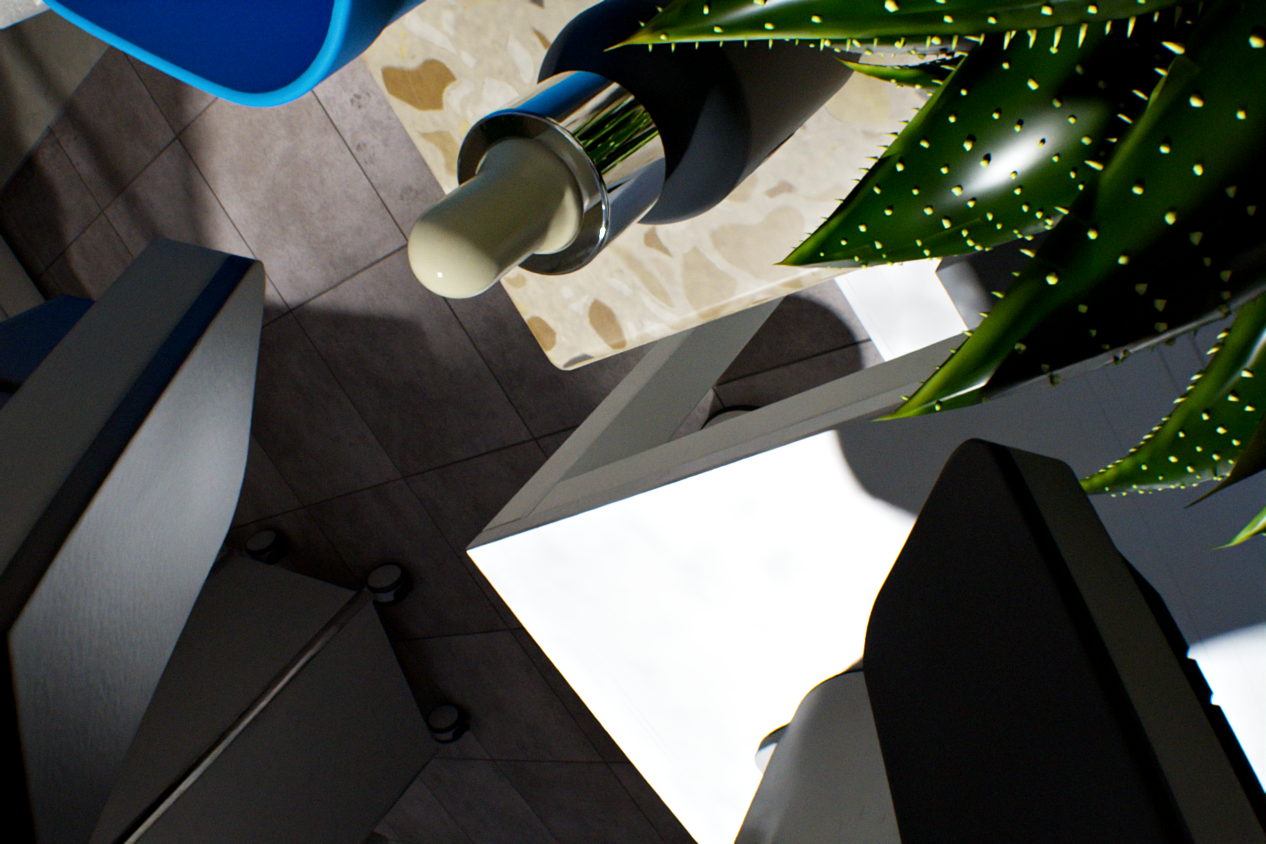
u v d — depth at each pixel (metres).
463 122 0.232
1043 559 0.061
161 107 1.619
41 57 1.707
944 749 0.066
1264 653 0.375
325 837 1.874
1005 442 0.389
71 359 0.052
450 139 0.236
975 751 0.063
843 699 0.490
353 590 2.126
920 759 0.069
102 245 1.927
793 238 0.206
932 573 0.075
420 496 1.822
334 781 1.882
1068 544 0.063
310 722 1.818
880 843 0.421
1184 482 0.108
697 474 0.480
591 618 0.579
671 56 0.131
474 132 0.125
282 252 1.657
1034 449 0.384
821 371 1.265
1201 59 0.064
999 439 0.390
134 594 0.054
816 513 0.456
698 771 0.610
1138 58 0.085
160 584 0.060
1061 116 0.090
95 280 2.009
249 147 1.563
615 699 0.611
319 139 1.478
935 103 0.098
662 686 0.581
